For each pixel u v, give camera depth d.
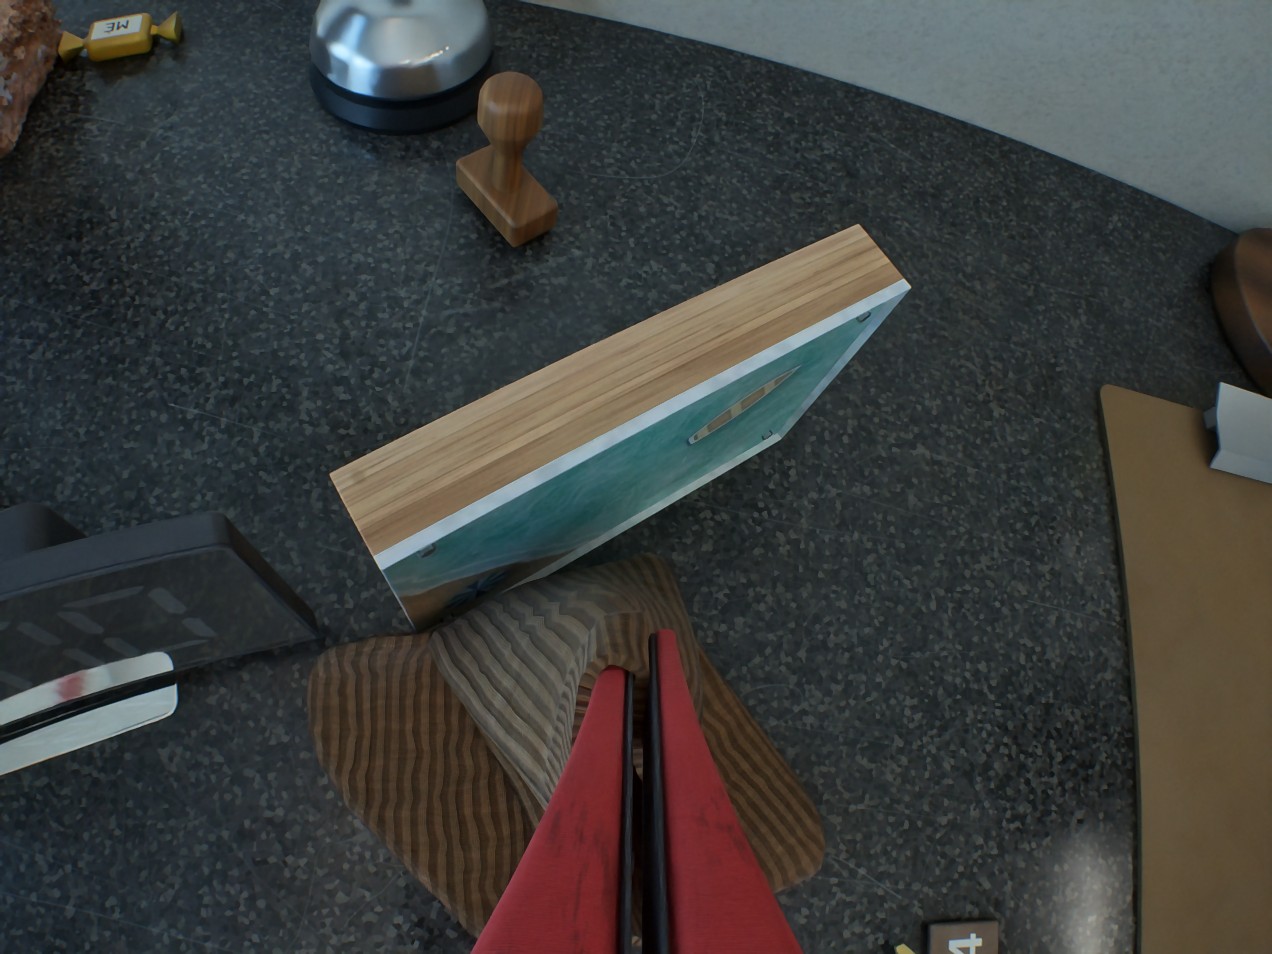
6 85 0.260
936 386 0.307
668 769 0.099
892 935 0.225
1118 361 0.335
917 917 0.228
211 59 0.309
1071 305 0.342
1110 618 0.282
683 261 0.307
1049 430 0.311
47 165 0.274
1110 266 0.359
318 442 0.253
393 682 0.219
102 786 0.201
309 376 0.261
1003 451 0.302
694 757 0.100
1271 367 0.336
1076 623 0.279
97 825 0.196
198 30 0.314
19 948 0.178
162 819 0.201
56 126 0.282
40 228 0.263
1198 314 0.362
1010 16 0.319
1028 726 0.260
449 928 0.206
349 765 0.213
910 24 0.336
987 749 0.254
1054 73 0.342
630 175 0.320
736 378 0.172
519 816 0.217
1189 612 0.287
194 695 0.216
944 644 0.266
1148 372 0.337
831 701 0.251
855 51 0.357
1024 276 0.343
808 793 0.238
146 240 0.269
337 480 0.147
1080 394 0.322
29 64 0.273
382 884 0.207
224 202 0.281
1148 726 0.265
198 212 0.278
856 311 0.185
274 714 0.219
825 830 0.235
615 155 0.323
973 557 0.281
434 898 0.208
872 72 0.367
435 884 0.205
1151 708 0.268
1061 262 0.352
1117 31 0.310
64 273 0.258
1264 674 0.284
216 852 0.201
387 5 0.273
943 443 0.298
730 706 0.240
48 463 0.232
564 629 0.146
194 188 0.281
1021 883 0.238
